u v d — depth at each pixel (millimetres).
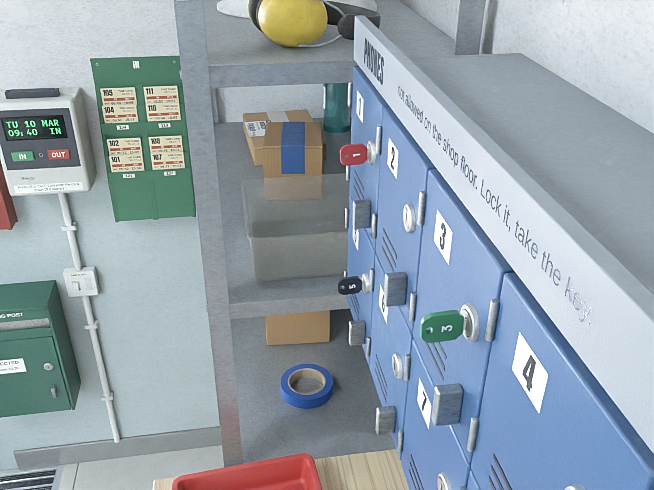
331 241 1198
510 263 379
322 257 1150
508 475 402
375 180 700
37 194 1660
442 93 500
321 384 1415
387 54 617
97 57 1626
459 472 496
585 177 488
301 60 857
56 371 1938
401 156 589
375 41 660
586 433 306
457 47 873
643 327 260
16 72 1612
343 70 865
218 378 1096
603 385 292
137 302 2010
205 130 873
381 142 659
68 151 1610
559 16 710
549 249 331
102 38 1605
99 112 1673
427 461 582
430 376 558
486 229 411
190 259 1964
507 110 618
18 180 1631
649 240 407
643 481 265
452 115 458
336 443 1272
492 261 400
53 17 1563
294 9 861
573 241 308
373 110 684
